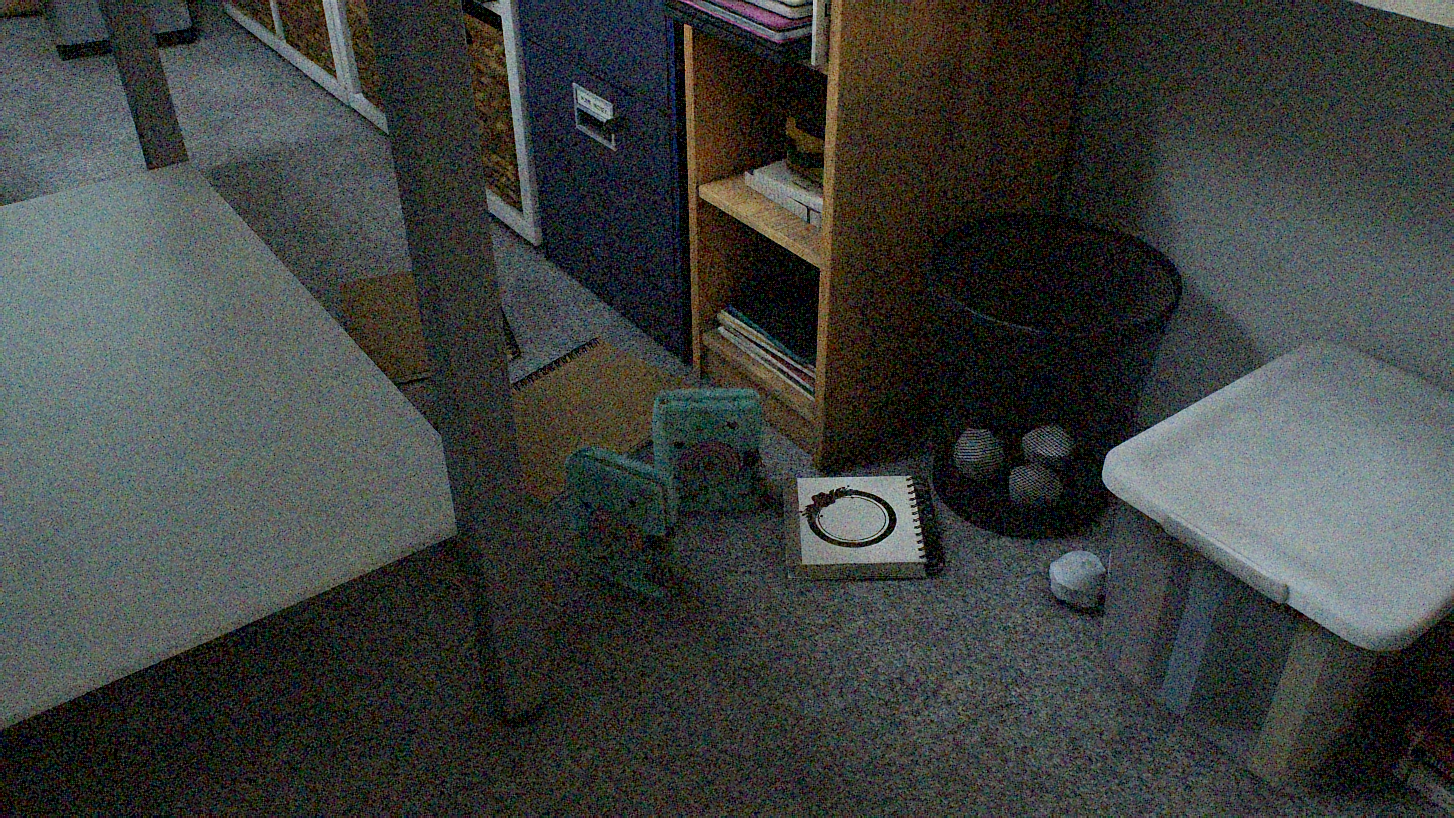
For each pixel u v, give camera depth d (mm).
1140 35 1438
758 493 1486
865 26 1261
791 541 1423
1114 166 1534
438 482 1172
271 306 1443
